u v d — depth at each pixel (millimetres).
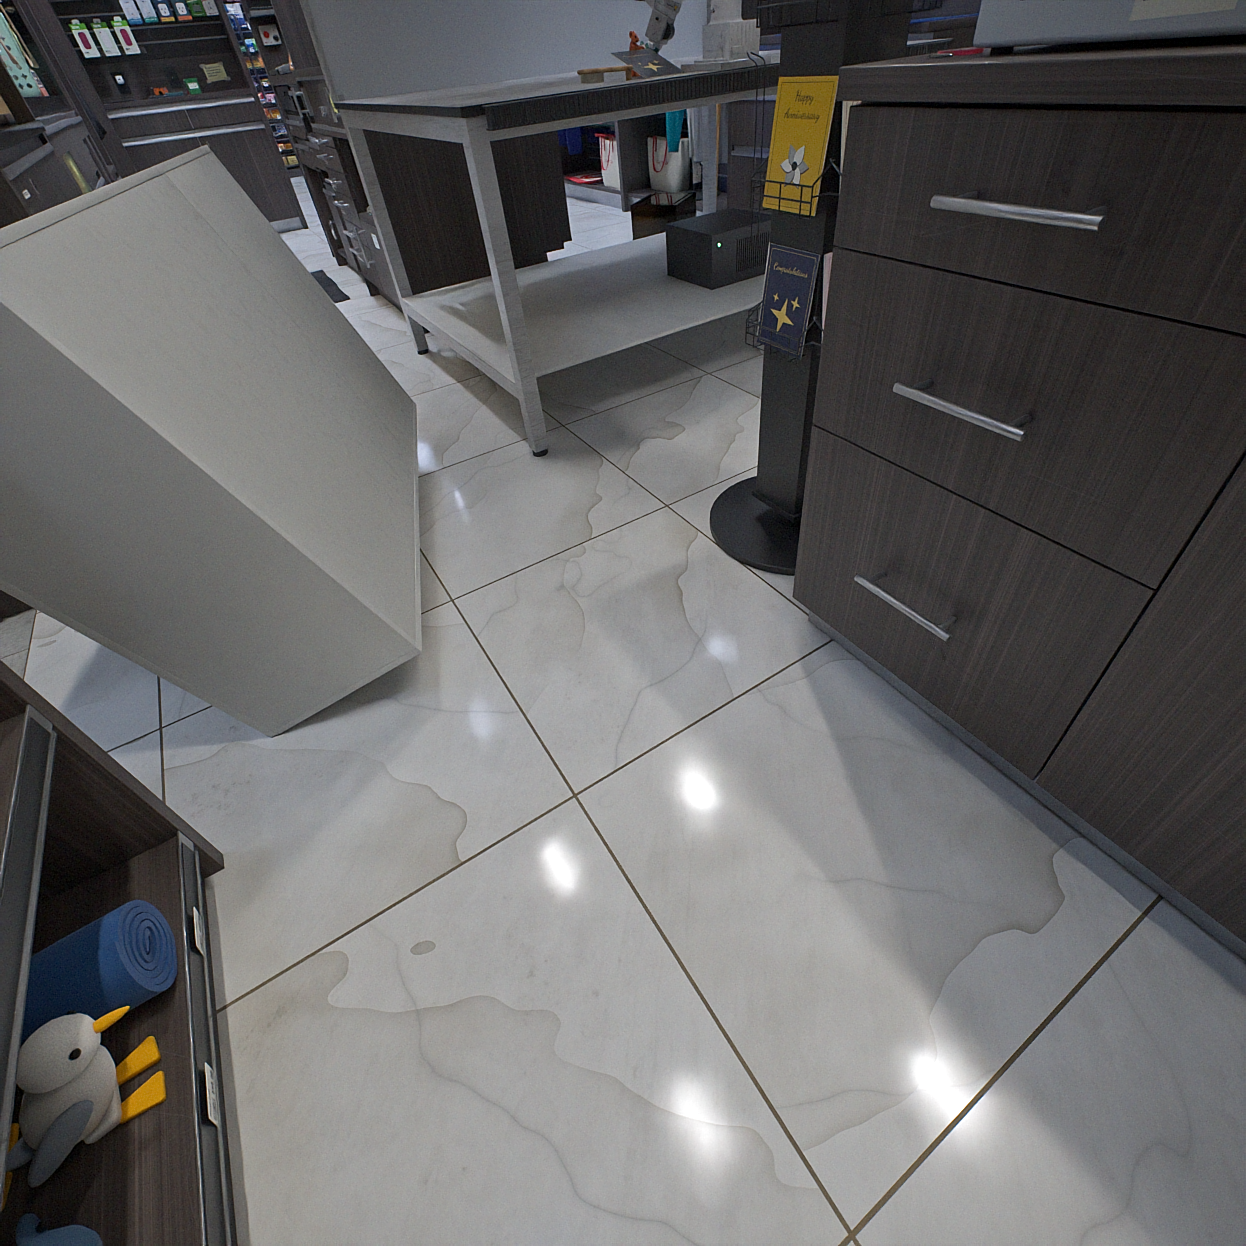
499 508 1724
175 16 4214
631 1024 796
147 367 849
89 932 716
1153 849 771
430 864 976
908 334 764
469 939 889
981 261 656
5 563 851
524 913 909
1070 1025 759
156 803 885
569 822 1010
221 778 1129
